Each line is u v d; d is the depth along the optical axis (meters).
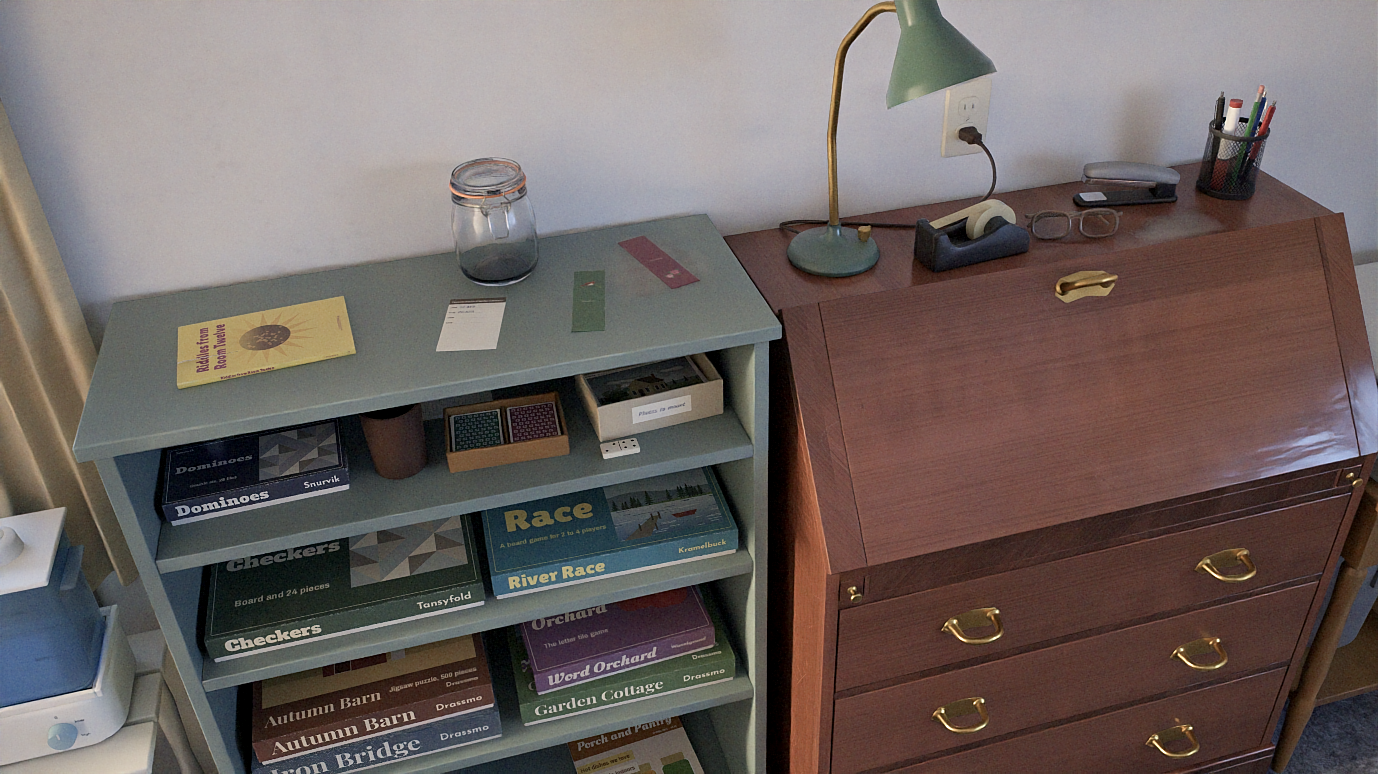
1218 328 1.590
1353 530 1.799
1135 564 1.641
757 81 1.566
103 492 1.579
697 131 1.581
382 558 1.556
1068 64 1.684
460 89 1.463
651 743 2.077
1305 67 1.802
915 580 1.534
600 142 1.552
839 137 1.646
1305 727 2.184
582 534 1.580
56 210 1.407
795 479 1.538
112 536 1.609
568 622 1.725
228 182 1.446
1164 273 1.578
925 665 1.634
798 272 1.564
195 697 1.448
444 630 1.504
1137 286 1.568
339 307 1.426
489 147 1.513
